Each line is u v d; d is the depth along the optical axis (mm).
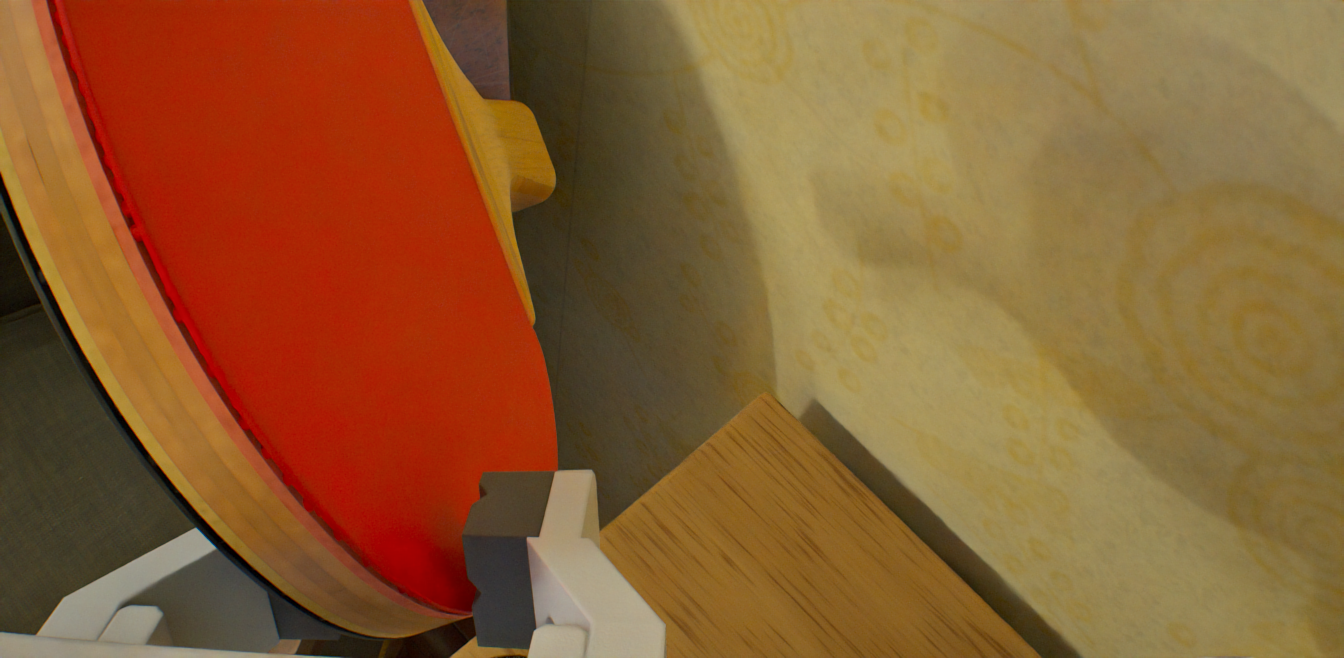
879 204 392
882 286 419
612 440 735
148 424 99
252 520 108
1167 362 330
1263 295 287
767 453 473
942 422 440
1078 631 451
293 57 146
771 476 468
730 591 441
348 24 179
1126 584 408
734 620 435
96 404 789
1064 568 433
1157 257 310
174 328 95
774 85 397
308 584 117
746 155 435
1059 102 305
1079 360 360
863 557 455
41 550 719
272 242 119
